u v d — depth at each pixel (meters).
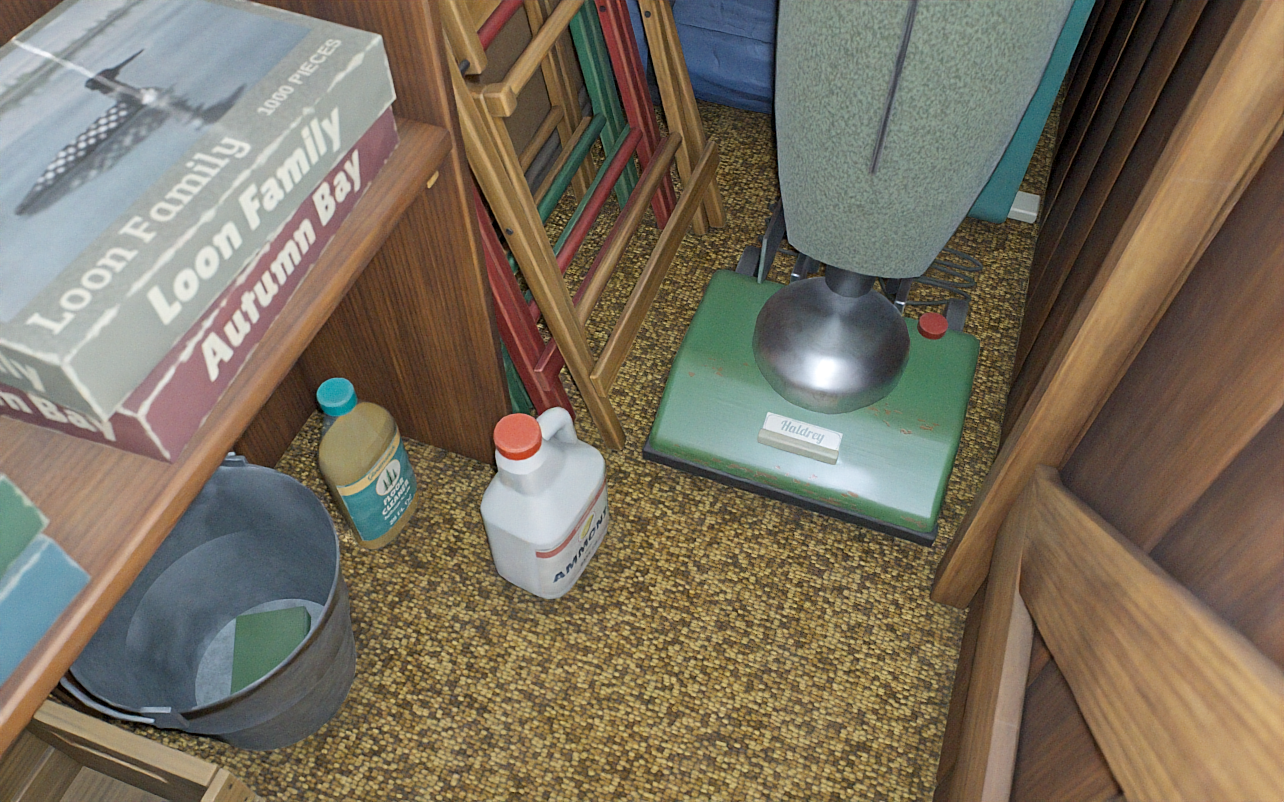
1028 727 0.674
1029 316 1.236
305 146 0.610
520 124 1.369
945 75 0.826
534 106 1.397
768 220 1.396
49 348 0.491
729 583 1.070
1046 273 1.203
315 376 1.141
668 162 1.225
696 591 1.064
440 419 1.115
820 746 0.967
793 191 1.007
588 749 0.965
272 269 0.615
